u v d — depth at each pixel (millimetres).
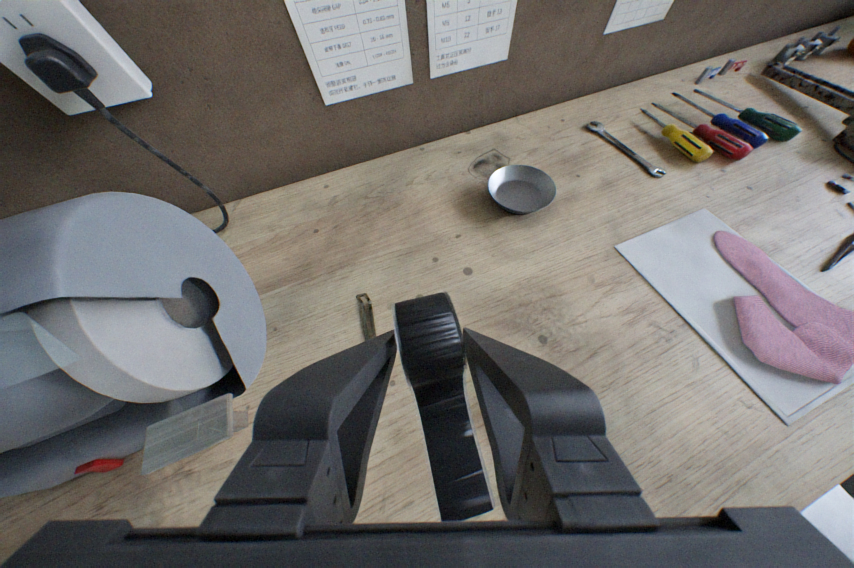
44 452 229
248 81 343
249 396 296
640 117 532
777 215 393
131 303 178
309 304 351
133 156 358
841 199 404
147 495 255
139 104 320
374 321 333
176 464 266
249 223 430
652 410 273
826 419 263
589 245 380
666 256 363
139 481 261
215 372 225
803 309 313
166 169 386
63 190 358
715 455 252
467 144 511
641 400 278
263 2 294
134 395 171
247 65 330
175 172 393
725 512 51
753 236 376
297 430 63
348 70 375
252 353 259
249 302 287
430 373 114
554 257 372
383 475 255
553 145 499
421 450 264
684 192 424
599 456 60
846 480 880
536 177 431
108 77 272
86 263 147
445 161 488
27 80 253
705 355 298
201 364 214
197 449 186
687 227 387
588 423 64
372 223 419
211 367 223
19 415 167
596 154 480
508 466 88
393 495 247
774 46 660
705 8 529
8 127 294
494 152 495
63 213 148
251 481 55
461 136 525
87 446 231
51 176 342
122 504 252
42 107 292
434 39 386
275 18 307
